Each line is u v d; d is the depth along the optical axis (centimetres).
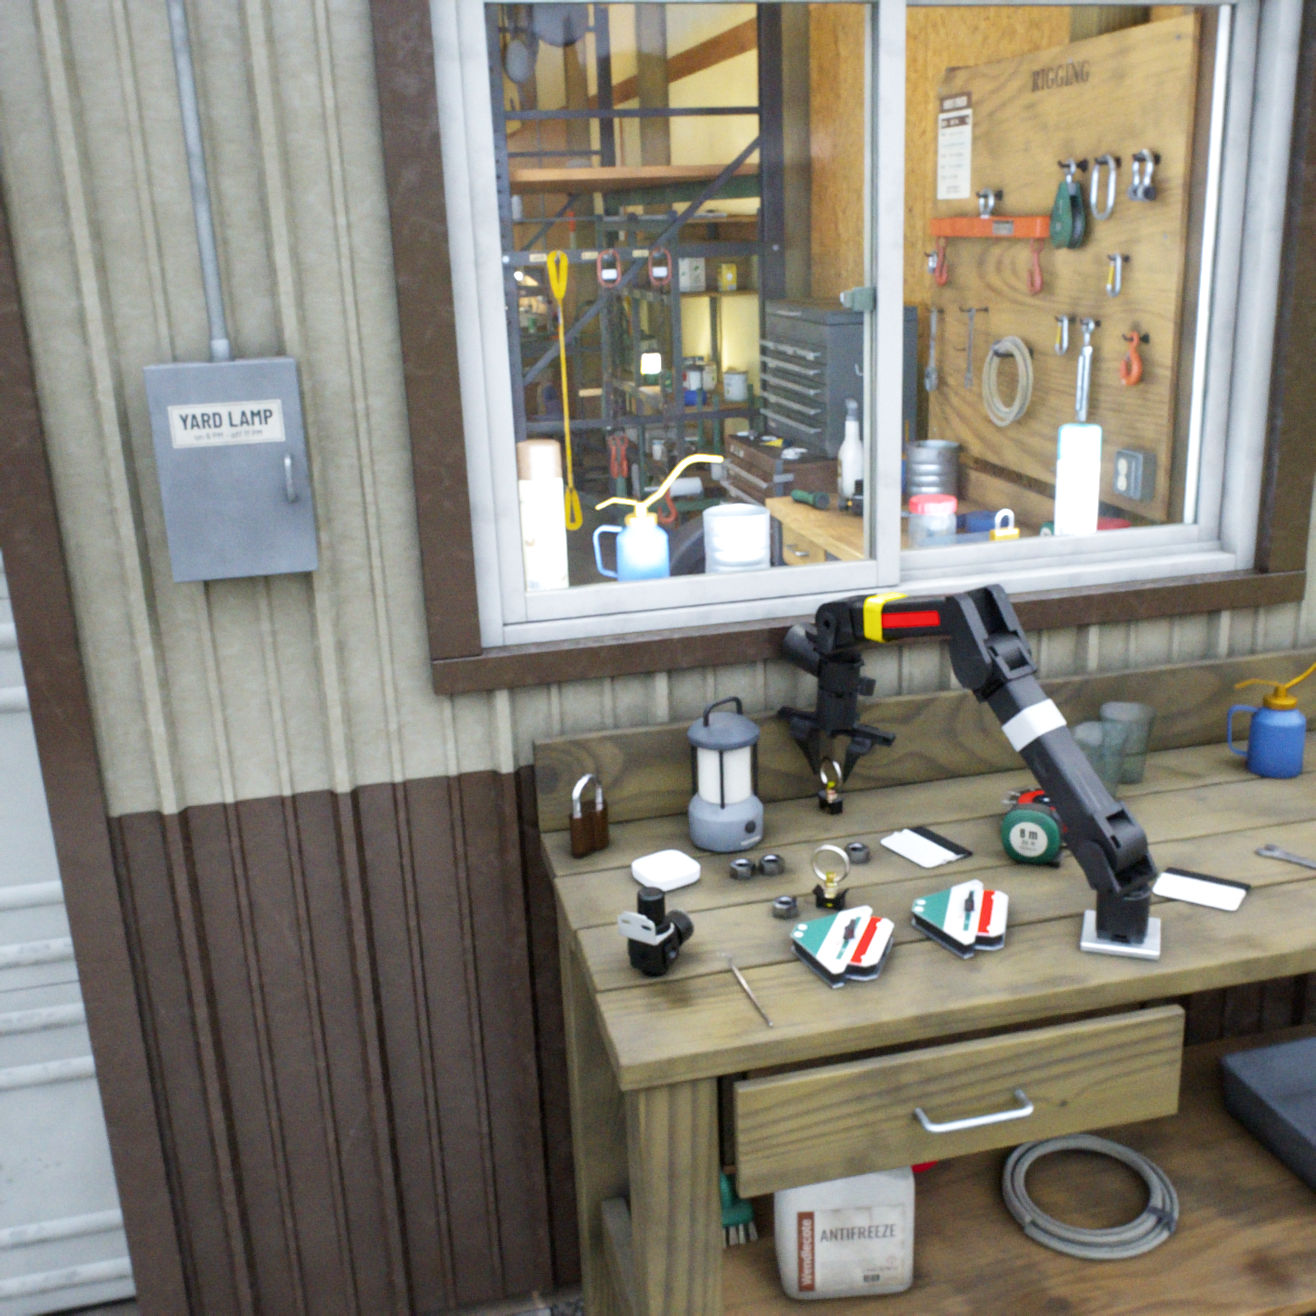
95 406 175.6
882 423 203.6
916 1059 152.6
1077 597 213.5
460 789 201.1
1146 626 221.3
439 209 176.6
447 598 190.7
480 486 191.0
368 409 183.8
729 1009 155.6
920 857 189.2
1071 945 166.3
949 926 167.1
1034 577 215.1
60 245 169.9
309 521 176.2
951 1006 154.7
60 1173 223.9
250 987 201.8
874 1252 184.4
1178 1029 160.1
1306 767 215.0
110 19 164.6
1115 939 165.2
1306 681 226.2
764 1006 155.9
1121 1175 209.1
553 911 210.3
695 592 204.0
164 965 198.1
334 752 193.6
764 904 178.7
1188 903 175.2
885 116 191.4
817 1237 183.1
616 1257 200.2
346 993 205.9
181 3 160.6
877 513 207.5
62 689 181.9
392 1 168.8
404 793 199.1
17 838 207.6
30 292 170.2
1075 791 164.8
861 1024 152.3
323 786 196.6
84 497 178.5
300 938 201.5
